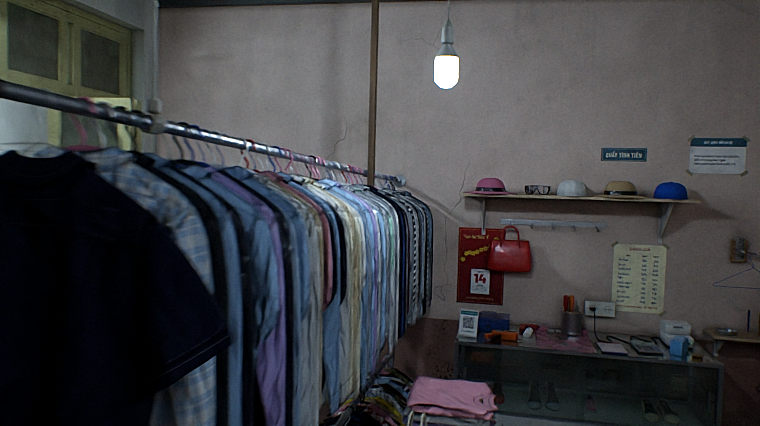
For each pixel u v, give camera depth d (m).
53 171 0.886
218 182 1.226
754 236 3.335
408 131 3.780
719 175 3.363
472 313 3.352
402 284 2.695
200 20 4.094
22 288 0.927
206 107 4.114
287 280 1.292
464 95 3.685
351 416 2.790
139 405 0.893
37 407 0.939
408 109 3.774
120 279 0.876
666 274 3.454
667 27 3.392
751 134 3.315
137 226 0.860
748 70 3.304
